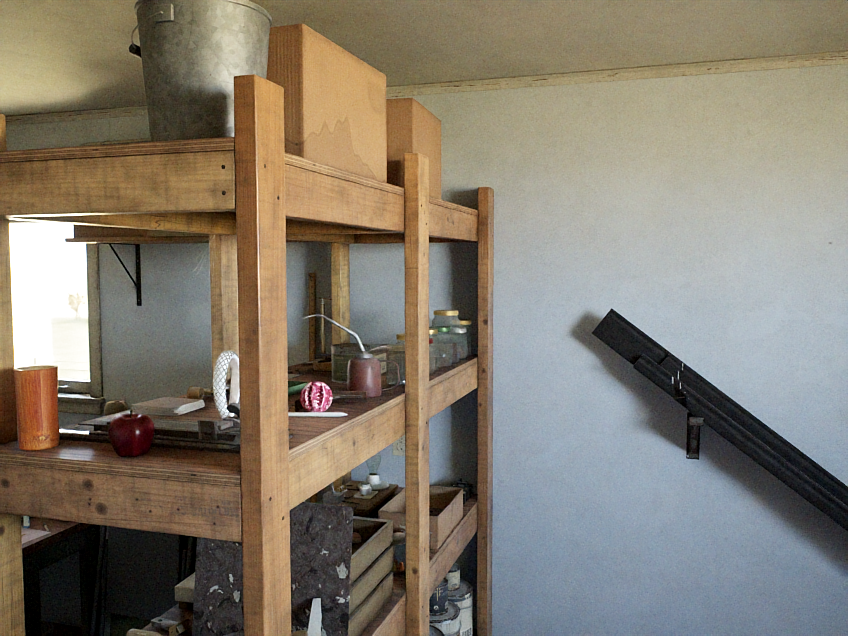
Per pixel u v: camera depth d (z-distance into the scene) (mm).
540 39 2194
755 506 2501
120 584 3131
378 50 2303
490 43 2232
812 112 2376
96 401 3236
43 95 2899
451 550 2353
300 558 1623
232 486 1160
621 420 2614
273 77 1424
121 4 1896
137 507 1215
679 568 2587
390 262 2831
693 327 2523
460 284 2755
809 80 2373
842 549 2431
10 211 1254
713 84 2457
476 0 1871
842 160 2360
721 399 2421
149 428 1265
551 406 2684
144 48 1240
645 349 2493
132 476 1216
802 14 1980
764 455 2343
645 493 2605
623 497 2629
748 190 2446
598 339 2620
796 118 2391
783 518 2478
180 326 3126
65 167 1215
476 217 2590
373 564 1780
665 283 2541
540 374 2688
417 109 2017
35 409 1303
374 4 1899
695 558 2569
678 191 2510
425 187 1903
